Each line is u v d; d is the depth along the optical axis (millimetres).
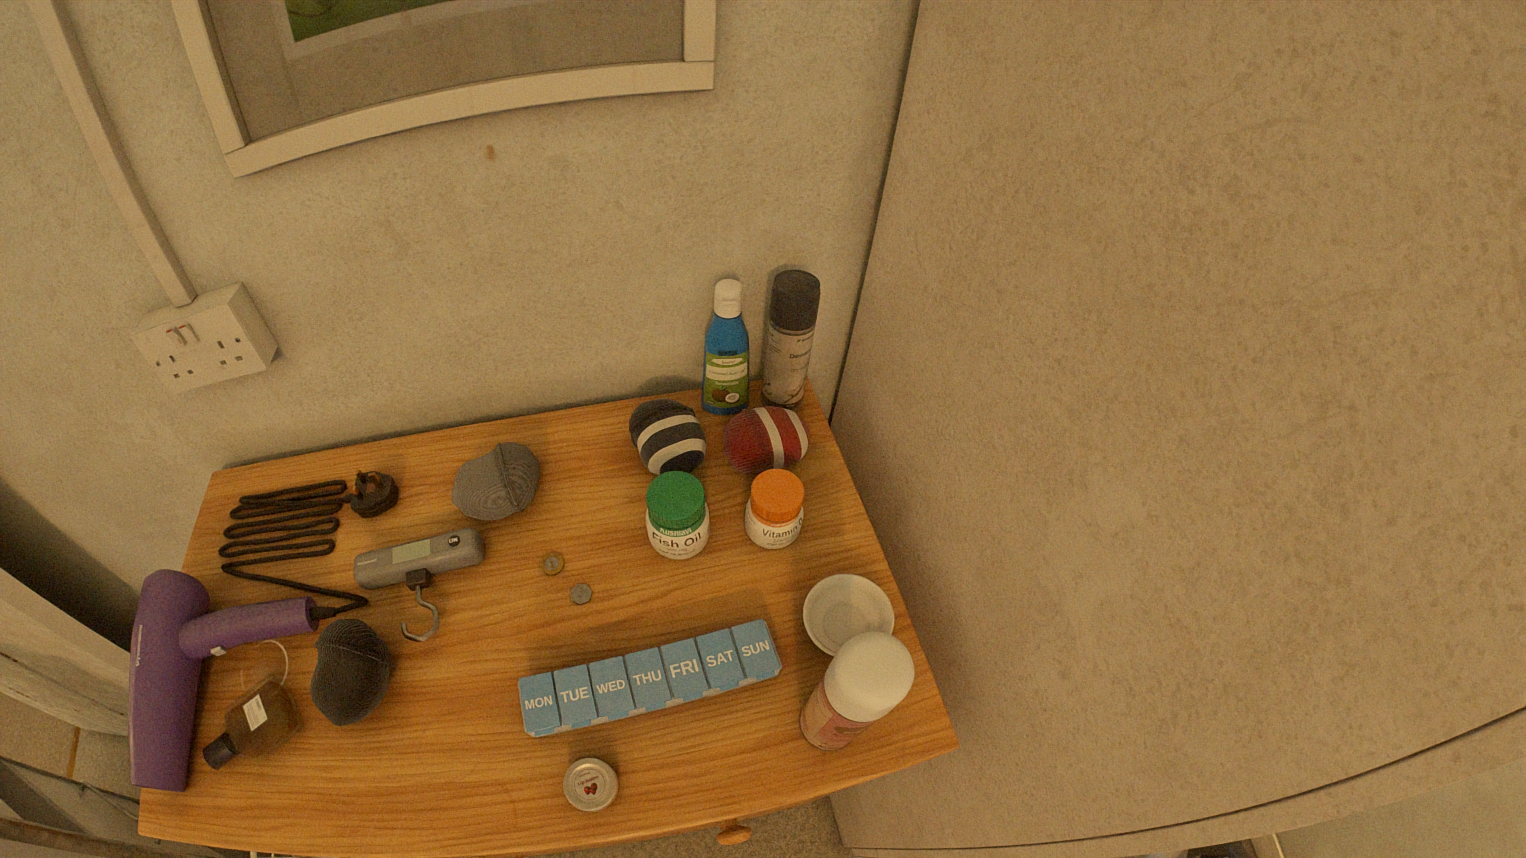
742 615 482
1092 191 268
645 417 551
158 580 349
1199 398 226
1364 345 137
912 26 405
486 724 400
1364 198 123
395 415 590
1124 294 263
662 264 544
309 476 538
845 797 975
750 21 380
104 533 552
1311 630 166
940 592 529
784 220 538
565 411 624
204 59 241
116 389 411
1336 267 142
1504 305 77
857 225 563
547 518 533
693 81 393
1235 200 183
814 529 544
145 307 369
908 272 497
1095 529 312
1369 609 138
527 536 518
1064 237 299
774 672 424
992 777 451
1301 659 170
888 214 512
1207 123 184
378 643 397
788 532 506
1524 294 69
